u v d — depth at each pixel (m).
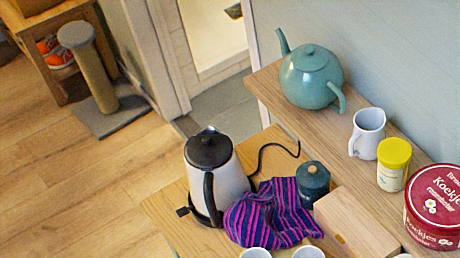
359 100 1.389
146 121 3.060
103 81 2.892
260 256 1.604
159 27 2.654
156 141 3.001
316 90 1.293
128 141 2.995
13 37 3.115
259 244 1.626
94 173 2.896
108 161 2.933
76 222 2.763
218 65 3.113
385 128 1.351
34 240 2.711
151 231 2.754
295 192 1.782
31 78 3.172
